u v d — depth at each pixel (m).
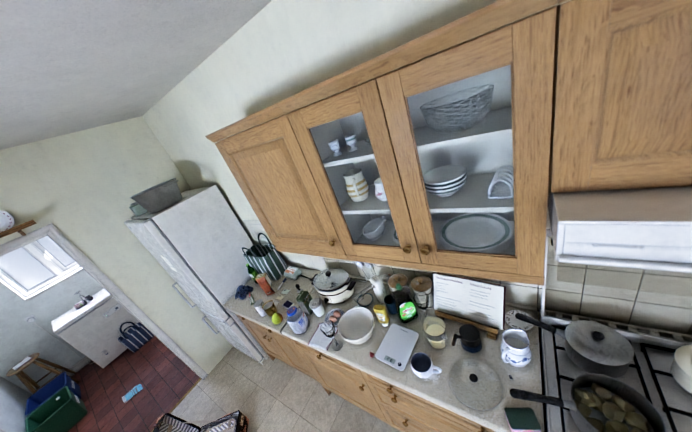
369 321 1.434
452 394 1.023
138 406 2.619
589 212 0.535
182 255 1.913
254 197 1.400
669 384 0.851
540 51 0.501
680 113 0.454
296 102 0.862
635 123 0.489
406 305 1.330
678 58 0.422
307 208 1.195
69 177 1.864
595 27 0.448
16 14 0.611
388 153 0.805
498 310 1.147
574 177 0.587
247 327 2.282
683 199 0.481
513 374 1.011
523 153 0.613
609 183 0.560
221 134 1.193
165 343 2.348
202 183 2.350
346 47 0.994
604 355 0.867
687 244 0.454
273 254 2.144
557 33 0.489
